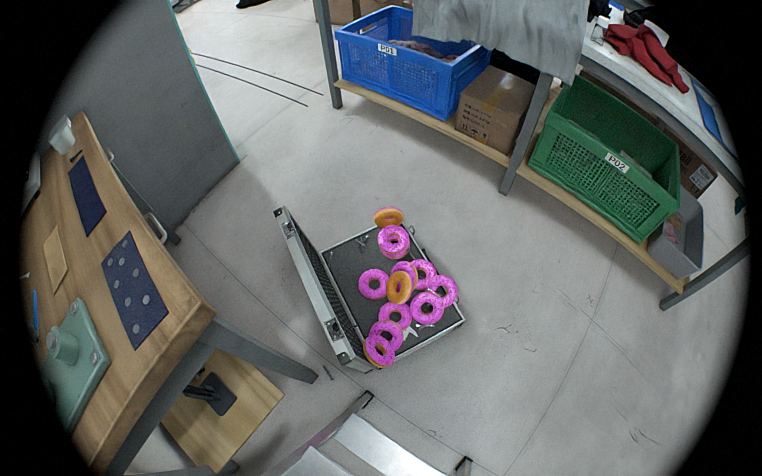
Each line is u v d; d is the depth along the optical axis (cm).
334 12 202.8
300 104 166.5
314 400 101.2
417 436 95.1
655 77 57.6
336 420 73.4
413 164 143.4
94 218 39.4
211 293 118.8
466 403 99.3
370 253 117.0
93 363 26.9
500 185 132.0
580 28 58.6
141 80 78.8
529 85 114.4
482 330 110.3
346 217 132.0
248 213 134.9
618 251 121.6
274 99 170.7
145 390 29.9
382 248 111.0
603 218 108.4
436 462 90.6
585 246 123.2
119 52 63.4
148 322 31.6
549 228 127.5
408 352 103.8
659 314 106.9
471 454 91.1
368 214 132.3
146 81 81.0
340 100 158.8
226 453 76.4
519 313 112.3
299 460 51.6
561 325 109.2
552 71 73.9
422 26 89.2
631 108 97.5
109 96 70.6
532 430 93.0
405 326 101.7
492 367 104.2
